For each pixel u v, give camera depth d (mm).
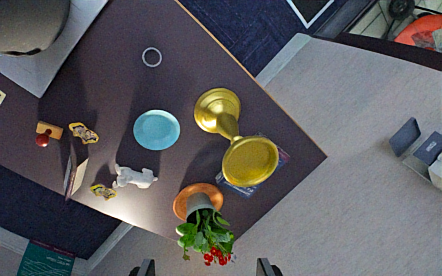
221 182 739
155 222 785
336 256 671
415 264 514
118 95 554
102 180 653
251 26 1427
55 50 457
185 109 618
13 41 335
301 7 1442
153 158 664
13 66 444
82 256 1978
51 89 503
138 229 1664
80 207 1723
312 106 1091
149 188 710
